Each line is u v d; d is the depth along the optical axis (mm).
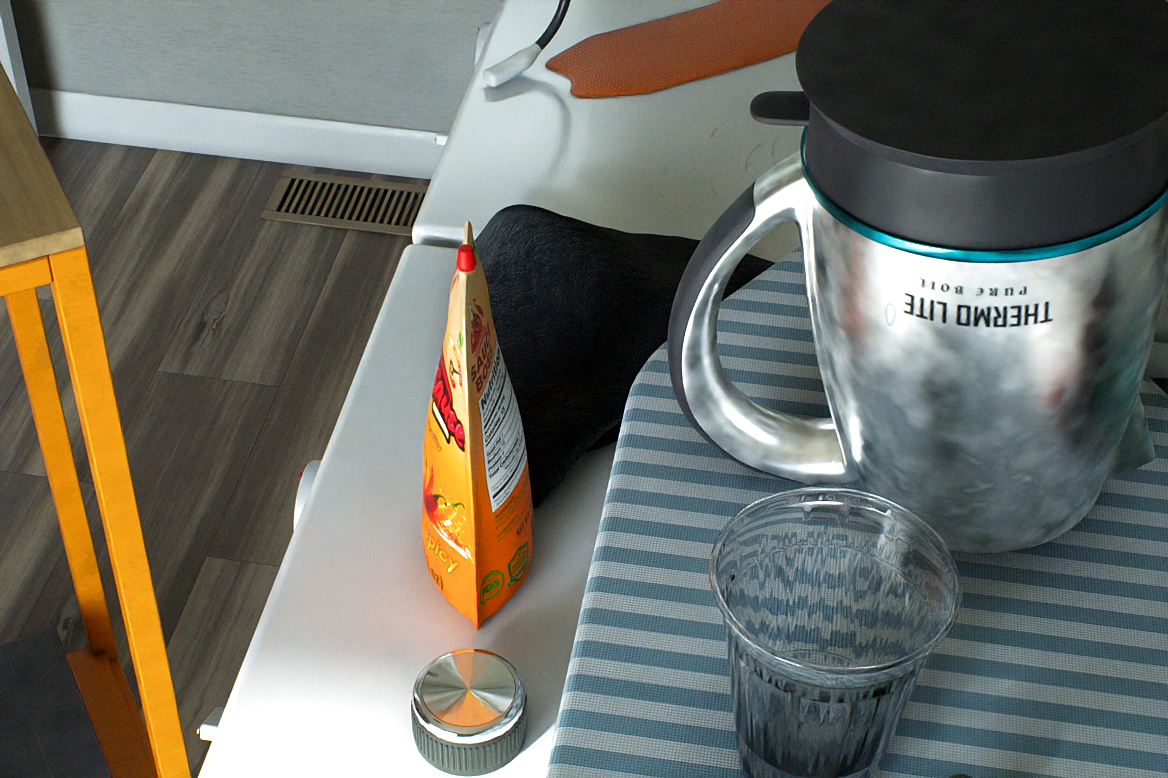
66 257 1260
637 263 1083
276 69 2842
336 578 970
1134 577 874
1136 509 908
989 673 828
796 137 1292
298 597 959
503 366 901
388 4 2734
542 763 883
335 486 1021
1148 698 819
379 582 968
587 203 1227
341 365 2577
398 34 2765
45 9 2837
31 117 2823
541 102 1318
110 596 2246
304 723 898
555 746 795
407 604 957
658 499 907
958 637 843
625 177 1250
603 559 876
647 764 787
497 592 946
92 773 1747
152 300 2675
